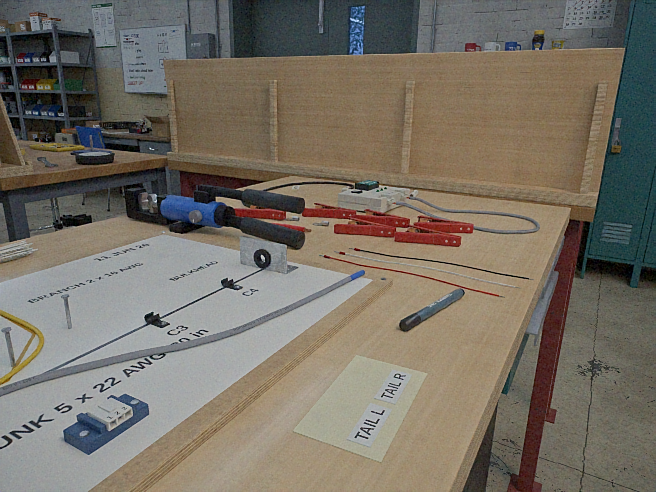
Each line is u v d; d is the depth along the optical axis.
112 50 5.546
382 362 0.469
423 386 0.432
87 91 5.712
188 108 1.758
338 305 0.566
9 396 0.388
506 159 1.263
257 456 0.346
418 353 0.488
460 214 1.065
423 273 0.708
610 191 3.009
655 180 2.880
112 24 5.437
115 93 5.699
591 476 1.535
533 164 1.234
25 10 6.154
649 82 2.777
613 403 1.906
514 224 0.989
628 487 1.494
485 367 0.465
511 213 1.052
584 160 1.173
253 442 0.360
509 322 0.558
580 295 2.946
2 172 1.393
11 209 1.458
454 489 0.333
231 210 0.868
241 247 0.689
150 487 0.317
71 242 0.823
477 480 1.203
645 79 2.783
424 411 0.398
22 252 0.735
